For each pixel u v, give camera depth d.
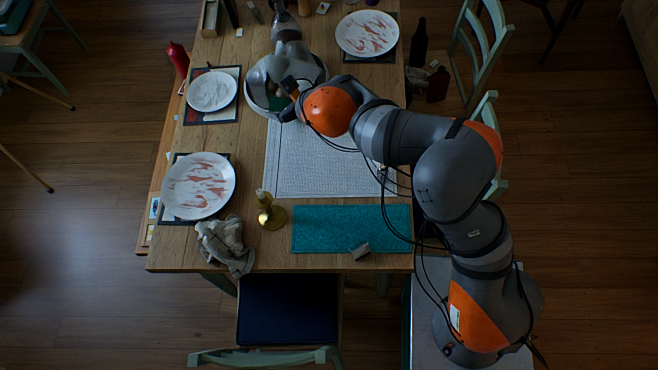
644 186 2.291
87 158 2.608
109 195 2.484
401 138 0.954
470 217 0.873
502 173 2.380
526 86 2.629
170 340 2.101
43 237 2.393
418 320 1.441
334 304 1.645
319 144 1.645
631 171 2.335
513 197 2.313
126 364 2.065
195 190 1.582
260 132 1.691
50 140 2.686
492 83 2.656
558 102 2.562
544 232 2.216
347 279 2.176
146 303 2.190
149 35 3.037
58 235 2.392
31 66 2.979
